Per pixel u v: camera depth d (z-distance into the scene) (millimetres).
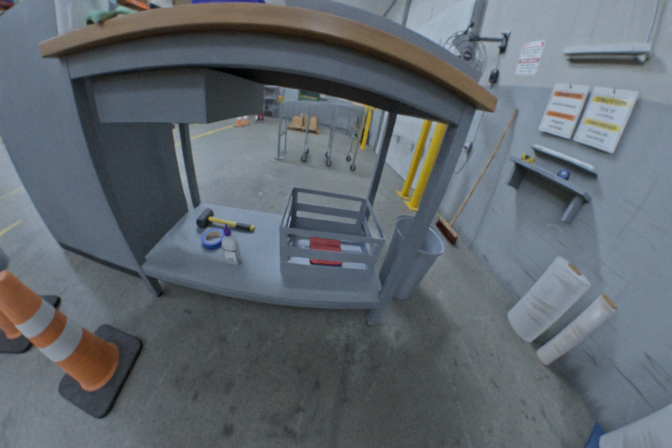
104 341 284
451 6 1568
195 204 835
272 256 705
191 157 732
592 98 443
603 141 418
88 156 240
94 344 237
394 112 680
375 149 4499
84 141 220
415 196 1917
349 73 271
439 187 399
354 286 673
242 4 175
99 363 232
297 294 589
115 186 401
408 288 834
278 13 191
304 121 5230
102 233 421
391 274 581
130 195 476
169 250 559
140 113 271
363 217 872
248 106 526
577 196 524
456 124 328
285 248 578
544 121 775
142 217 549
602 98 389
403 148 2983
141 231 546
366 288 676
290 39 234
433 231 883
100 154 272
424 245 932
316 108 2154
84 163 286
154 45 188
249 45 229
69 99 163
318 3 208
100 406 184
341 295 626
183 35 195
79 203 341
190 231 678
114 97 234
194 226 711
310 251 593
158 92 262
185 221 718
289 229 540
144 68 209
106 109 239
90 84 237
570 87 561
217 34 209
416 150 1965
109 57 166
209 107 315
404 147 2948
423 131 1829
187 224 706
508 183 997
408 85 285
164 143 634
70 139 239
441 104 304
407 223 953
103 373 236
